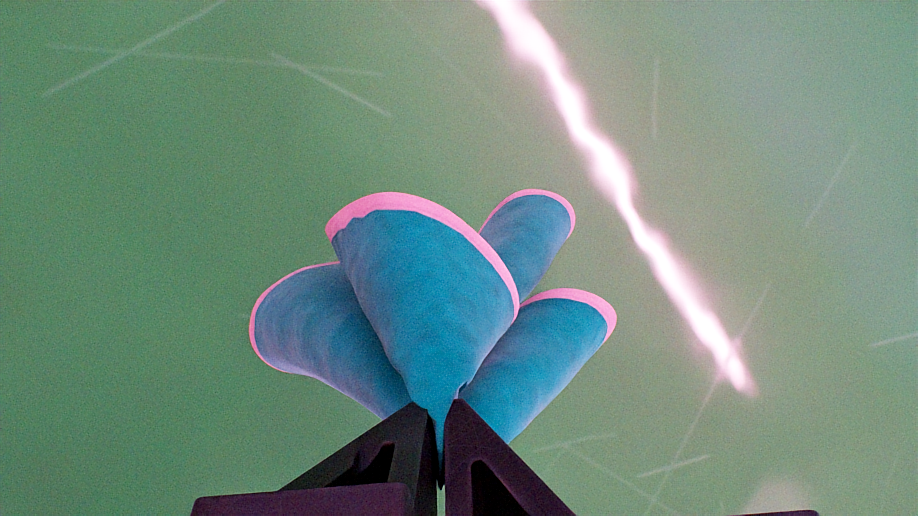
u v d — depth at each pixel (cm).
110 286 46.4
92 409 47.3
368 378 18.6
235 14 44.7
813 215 48.5
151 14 44.4
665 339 49.0
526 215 24.6
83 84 44.7
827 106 47.6
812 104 47.5
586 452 49.7
